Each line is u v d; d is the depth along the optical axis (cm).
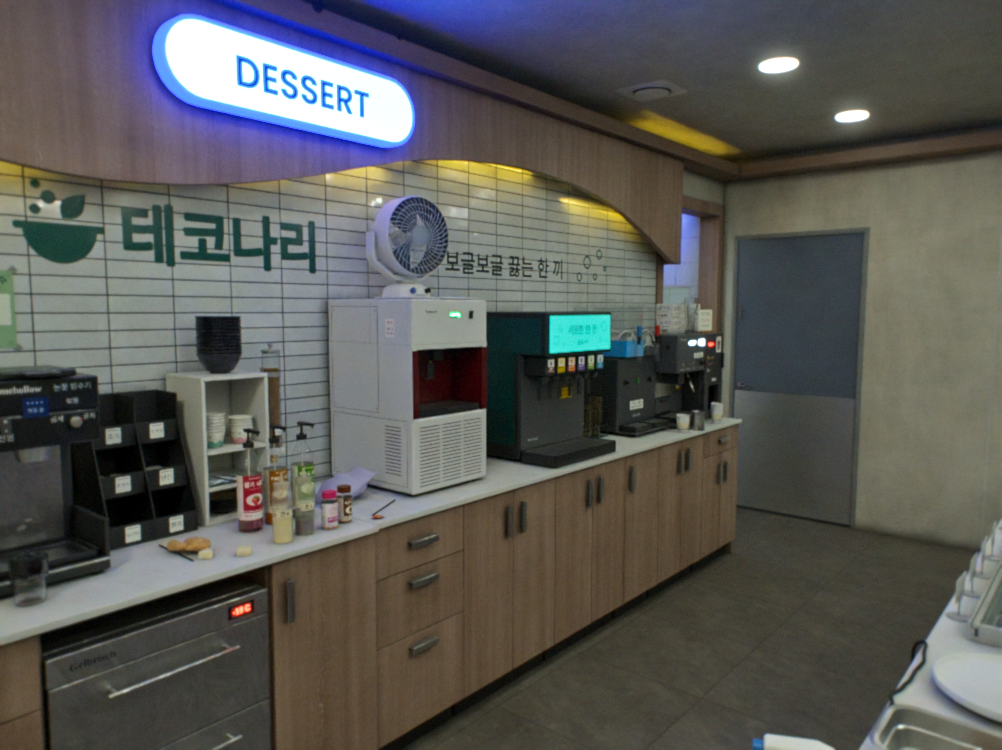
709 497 452.2
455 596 280.0
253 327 279.7
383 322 279.8
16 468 200.8
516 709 298.5
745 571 455.5
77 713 177.6
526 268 402.8
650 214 474.8
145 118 230.6
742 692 312.6
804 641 360.6
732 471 477.0
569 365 343.5
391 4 285.6
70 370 191.6
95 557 199.2
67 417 191.3
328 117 273.6
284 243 286.6
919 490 516.1
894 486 526.0
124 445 229.4
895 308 517.3
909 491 520.1
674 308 456.6
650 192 473.0
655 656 344.0
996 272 478.7
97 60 219.3
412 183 335.5
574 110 393.6
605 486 358.3
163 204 250.4
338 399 301.1
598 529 355.9
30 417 184.8
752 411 589.0
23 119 206.0
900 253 512.9
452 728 285.1
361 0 282.1
